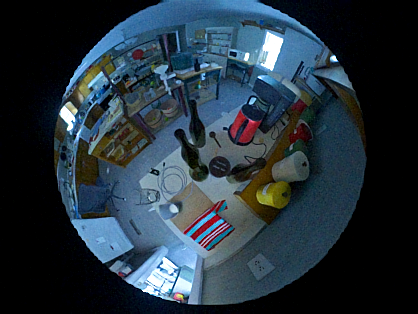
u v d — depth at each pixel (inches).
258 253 6.58
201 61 43.22
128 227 34.16
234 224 14.86
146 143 56.09
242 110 15.18
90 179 30.28
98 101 51.76
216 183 18.44
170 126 67.57
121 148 44.52
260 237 9.80
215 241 13.01
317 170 9.38
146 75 59.19
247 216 15.48
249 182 14.08
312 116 15.24
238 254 8.77
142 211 41.99
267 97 15.35
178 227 14.17
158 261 18.13
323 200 4.62
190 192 17.42
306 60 13.60
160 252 25.65
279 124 25.54
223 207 16.27
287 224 7.82
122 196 43.82
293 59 20.20
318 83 10.40
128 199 43.79
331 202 3.01
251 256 6.76
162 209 13.78
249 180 15.42
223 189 17.95
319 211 4.18
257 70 72.87
